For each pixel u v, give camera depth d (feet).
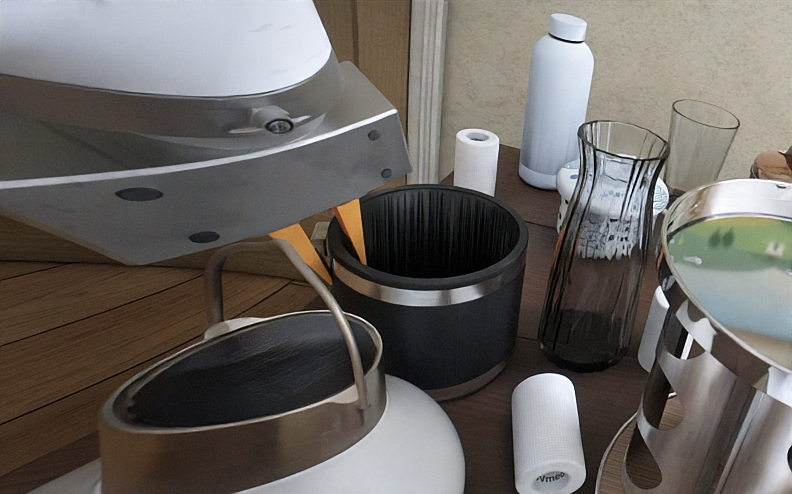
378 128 0.927
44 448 3.374
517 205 2.103
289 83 0.753
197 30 0.673
